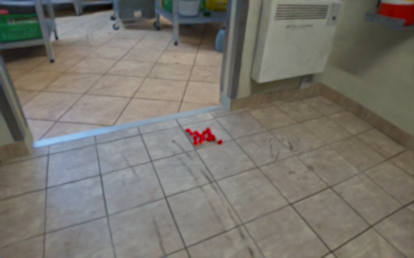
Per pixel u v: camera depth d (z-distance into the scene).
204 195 0.909
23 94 1.479
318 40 1.286
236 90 1.349
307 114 1.424
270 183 0.973
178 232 0.784
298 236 0.787
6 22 1.979
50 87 1.567
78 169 0.987
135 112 1.361
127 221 0.806
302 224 0.825
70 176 0.954
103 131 1.201
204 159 1.069
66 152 1.066
